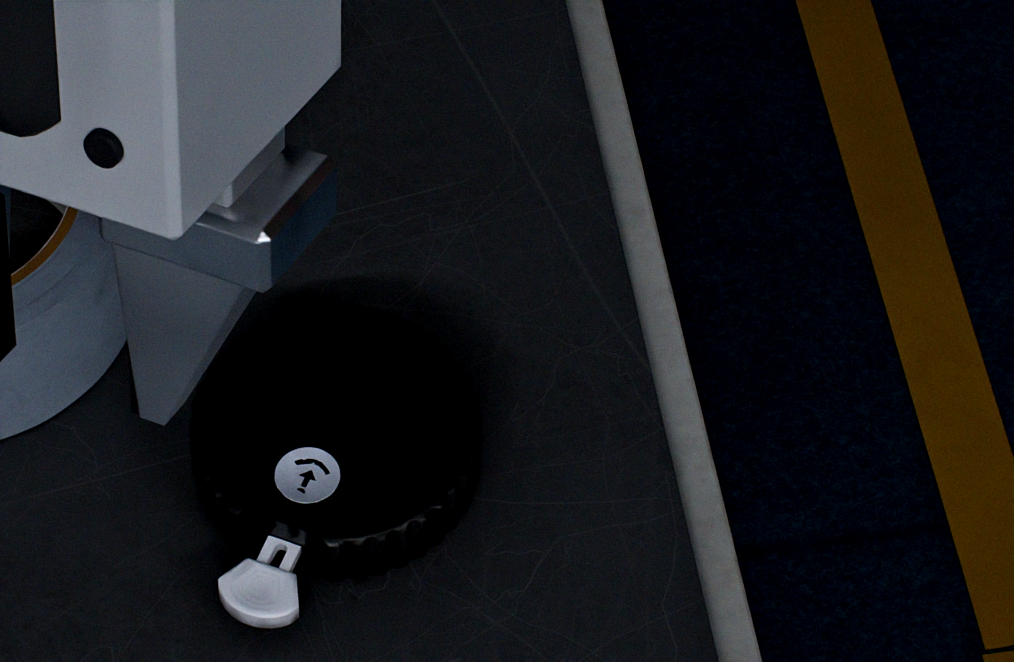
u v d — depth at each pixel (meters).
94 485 0.794
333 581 0.772
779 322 1.874
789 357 1.858
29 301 0.773
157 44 0.421
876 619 1.748
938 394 1.840
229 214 0.457
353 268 0.835
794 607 1.753
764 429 1.827
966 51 2.003
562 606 0.771
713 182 1.940
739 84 1.988
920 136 1.961
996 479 1.803
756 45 2.008
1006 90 1.983
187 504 0.790
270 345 0.795
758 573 1.767
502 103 0.870
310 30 0.462
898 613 1.750
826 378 1.848
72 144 0.439
